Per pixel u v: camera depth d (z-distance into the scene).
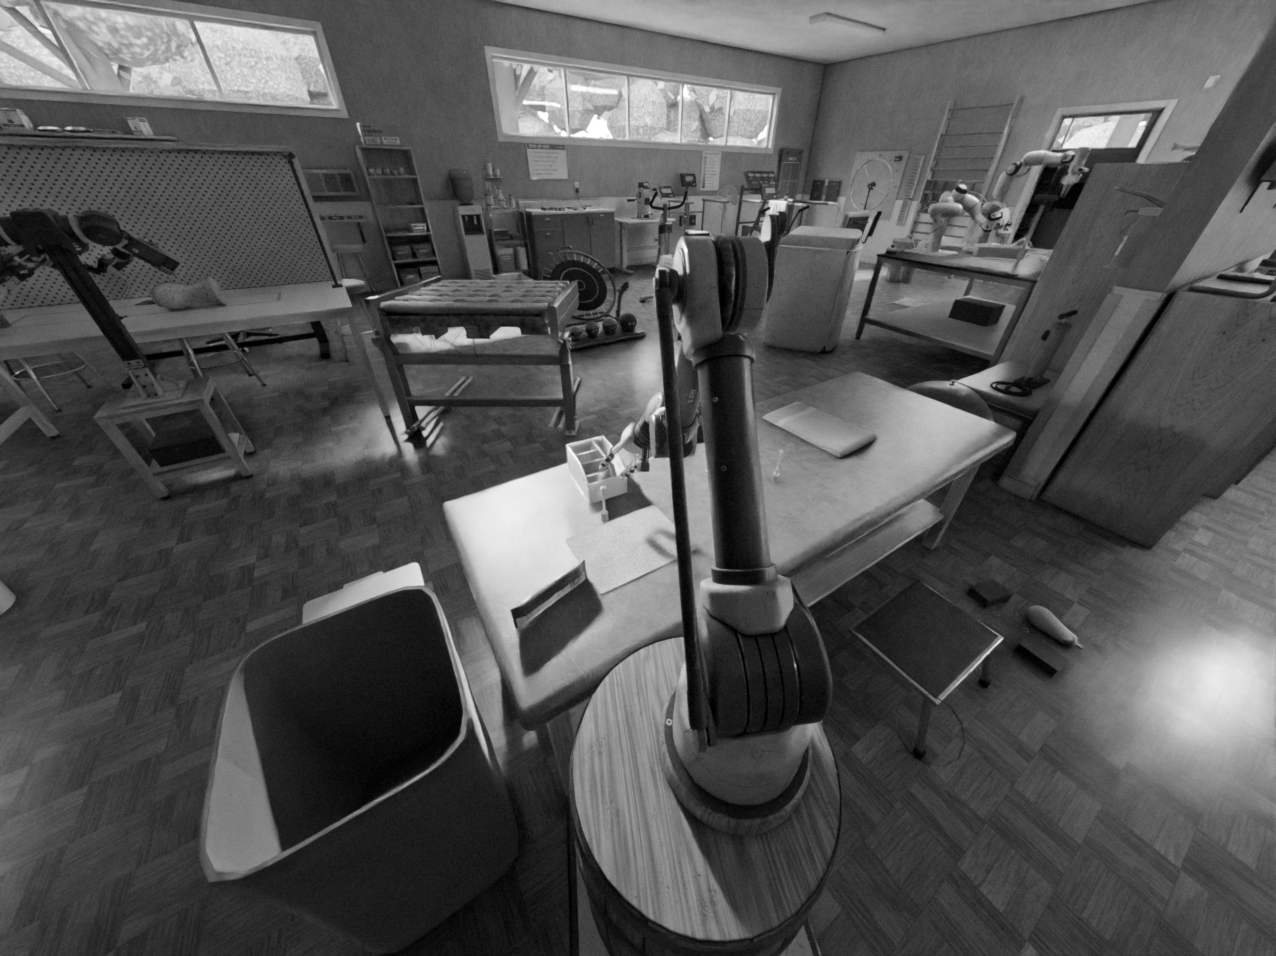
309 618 1.122
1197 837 1.112
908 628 1.347
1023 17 5.337
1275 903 1.013
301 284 2.918
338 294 2.707
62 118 3.941
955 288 6.463
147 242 1.973
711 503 0.495
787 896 0.475
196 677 1.420
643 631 0.883
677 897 0.473
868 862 1.063
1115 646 1.562
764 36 6.262
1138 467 1.928
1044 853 1.082
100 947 0.930
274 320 2.337
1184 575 1.847
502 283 2.993
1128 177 2.169
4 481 2.269
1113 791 1.193
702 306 0.483
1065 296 2.493
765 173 7.717
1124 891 1.026
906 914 0.989
